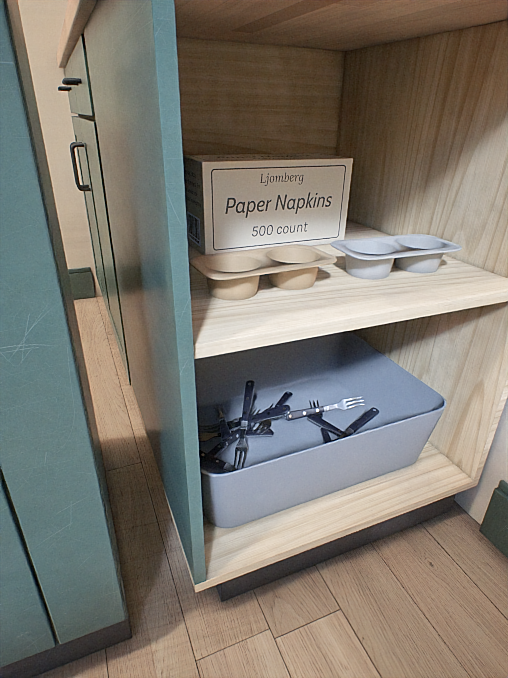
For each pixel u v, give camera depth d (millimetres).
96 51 682
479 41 698
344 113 1044
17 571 508
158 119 378
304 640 706
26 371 412
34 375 416
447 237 822
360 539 848
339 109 1057
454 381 865
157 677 656
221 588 741
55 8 1510
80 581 554
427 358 924
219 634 712
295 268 608
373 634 716
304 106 1021
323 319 561
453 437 893
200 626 722
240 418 953
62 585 545
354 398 1061
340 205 863
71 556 531
